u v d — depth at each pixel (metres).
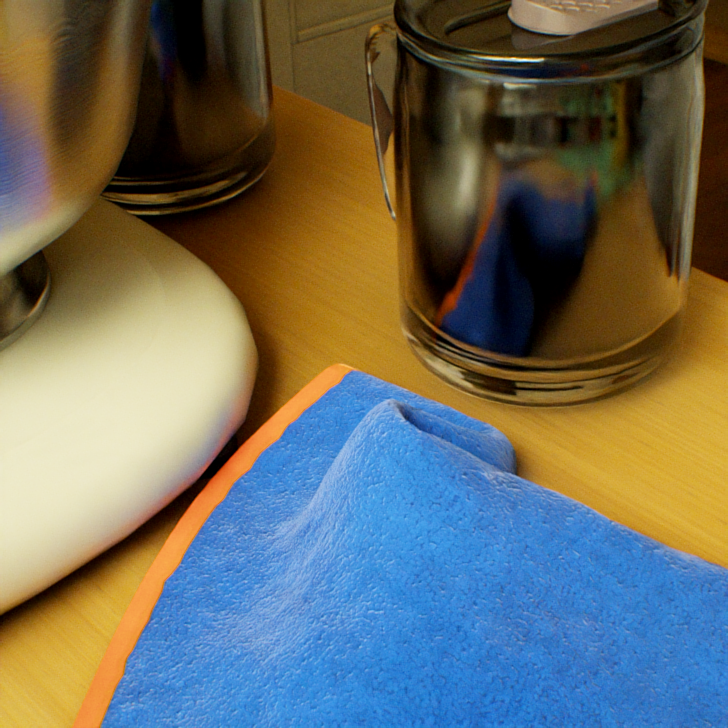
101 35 0.380
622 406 0.468
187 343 0.446
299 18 2.502
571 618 0.365
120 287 0.471
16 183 0.379
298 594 0.382
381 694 0.344
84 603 0.402
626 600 0.372
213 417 0.431
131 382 0.427
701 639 0.366
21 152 0.374
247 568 0.407
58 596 0.405
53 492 0.393
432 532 0.372
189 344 0.446
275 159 0.629
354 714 0.342
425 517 0.374
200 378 0.435
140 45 0.412
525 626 0.358
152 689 0.370
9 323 0.447
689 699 0.354
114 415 0.416
